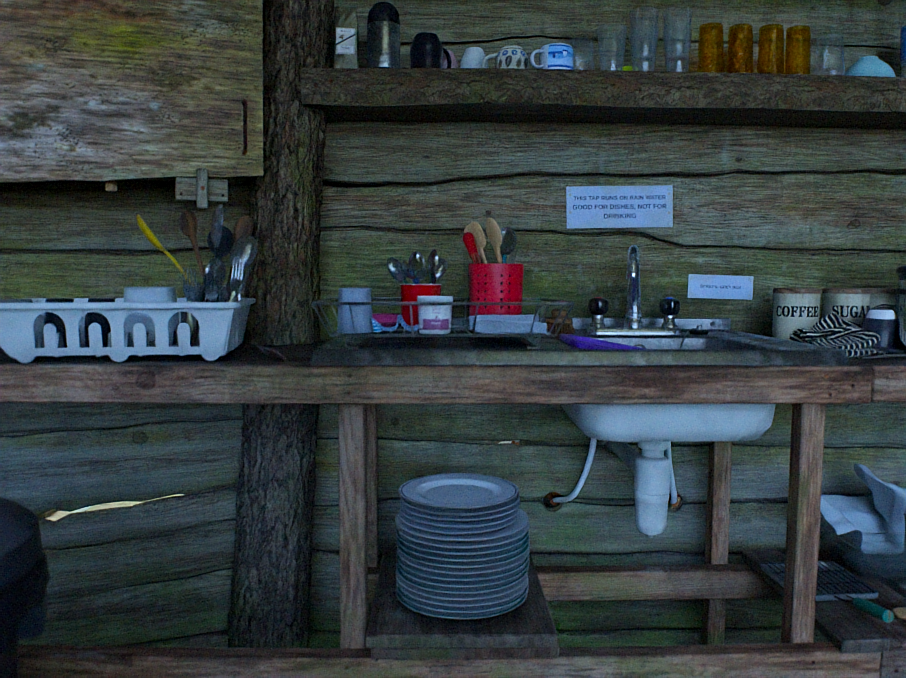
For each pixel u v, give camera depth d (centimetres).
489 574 144.1
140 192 183.8
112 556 187.1
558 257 198.7
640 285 185.7
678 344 181.5
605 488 203.0
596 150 196.4
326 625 204.6
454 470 201.9
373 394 137.4
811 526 145.4
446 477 163.2
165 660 140.4
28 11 149.5
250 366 136.9
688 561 205.7
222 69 163.8
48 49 151.3
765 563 177.6
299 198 179.1
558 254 198.7
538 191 197.2
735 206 198.2
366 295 149.5
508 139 195.9
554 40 194.9
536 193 197.2
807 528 145.4
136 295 184.8
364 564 144.5
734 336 180.5
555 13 193.7
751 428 146.8
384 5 178.4
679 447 203.5
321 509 202.7
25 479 178.6
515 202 197.1
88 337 151.7
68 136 153.9
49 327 138.6
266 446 182.4
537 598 156.7
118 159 157.6
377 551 189.0
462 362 137.4
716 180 198.5
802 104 176.0
